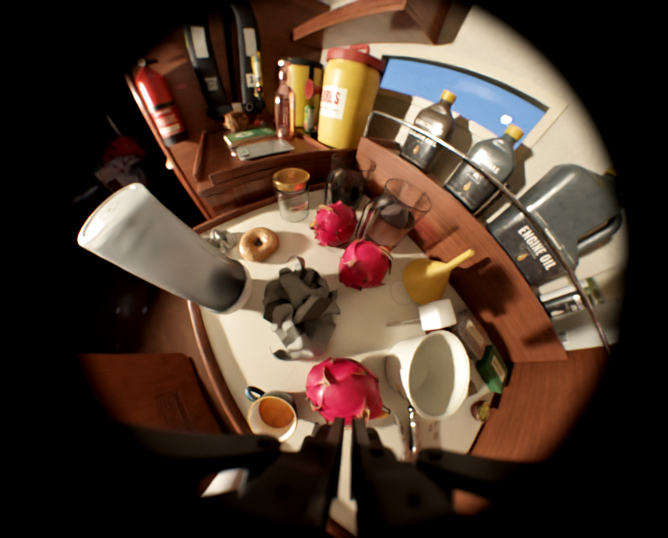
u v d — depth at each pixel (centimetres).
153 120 22.3
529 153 16.0
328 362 15.9
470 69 14.7
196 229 24.6
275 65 35.3
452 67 17.7
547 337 13.9
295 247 30.0
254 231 26.9
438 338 19.3
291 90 28.4
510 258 20.7
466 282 29.3
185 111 29.3
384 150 31.4
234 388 14.8
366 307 26.5
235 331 19.3
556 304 14.2
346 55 18.3
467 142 26.7
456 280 31.6
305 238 31.8
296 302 21.8
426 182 27.5
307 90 36.4
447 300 14.1
